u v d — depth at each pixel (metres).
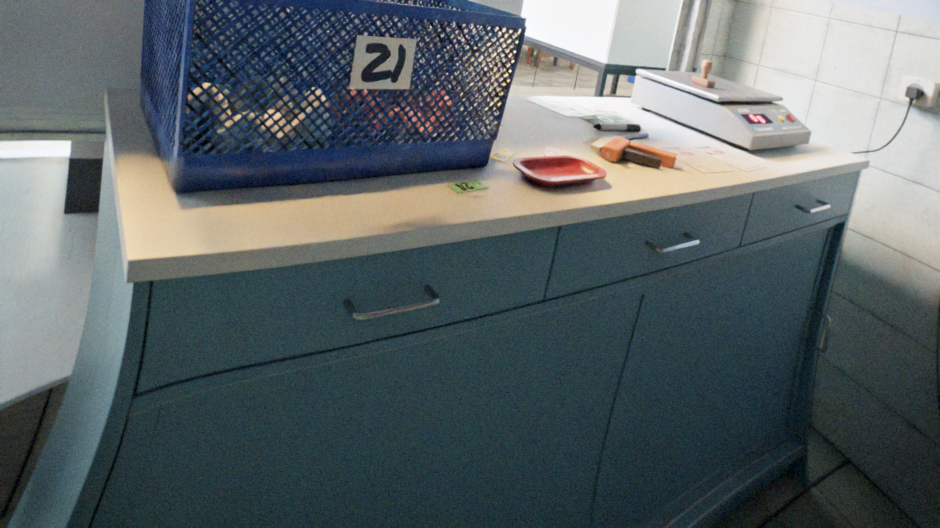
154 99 0.800
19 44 0.956
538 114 1.341
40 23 0.967
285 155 0.736
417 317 0.738
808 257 1.442
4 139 0.979
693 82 1.524
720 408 1.317
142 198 0.643
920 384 1.548
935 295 1.517
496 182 0.890
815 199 1.339
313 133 0.810
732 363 1.313
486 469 0.879
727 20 2.047
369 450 0.745
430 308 0.747
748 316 1.313
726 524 1.374
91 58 1.018
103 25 1.021
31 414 1.342
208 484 0.630
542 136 1.174
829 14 1.791
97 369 0.707
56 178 1.845
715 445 1.327
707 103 1.418
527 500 0.947
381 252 0.677
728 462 1.369
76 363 0.987
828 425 1.688
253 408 0.643
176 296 0.567
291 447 0.679
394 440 0.766
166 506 0.611
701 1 1.970
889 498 1.635
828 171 1.324
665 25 3.067
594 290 0.927
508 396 0.875
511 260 0.812
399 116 0.822
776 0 1.942
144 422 0.576
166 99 0.718
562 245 0.865
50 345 1.201
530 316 0.862
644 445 1.158
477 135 0.914
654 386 1.138
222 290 0.592
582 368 0.965
